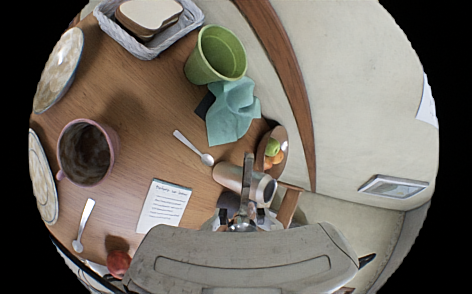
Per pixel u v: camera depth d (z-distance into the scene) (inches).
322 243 2.70
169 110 8.83
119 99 5.93
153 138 8.21
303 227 3.65
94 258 3.18
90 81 3.98
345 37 4.33
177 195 9.96
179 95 9.22
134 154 7.26
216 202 13.80
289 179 52.25
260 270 2.36
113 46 4.36
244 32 8.05
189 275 2.16
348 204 40.89
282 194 66.21
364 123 9.42
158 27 4.89
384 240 16.90
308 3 3.64
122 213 6.46
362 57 4.62
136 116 7.05
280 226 4.21
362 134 10.80
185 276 2.10
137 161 7.45
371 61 4.25
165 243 3.11
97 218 4.78
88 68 3.52
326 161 21.85
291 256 2.58
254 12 5.66
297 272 2.04
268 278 2.06
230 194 13.71
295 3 4.10
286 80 10.52
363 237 26.98
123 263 4.28
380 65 3.82
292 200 23.93
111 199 5.91
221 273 2.32
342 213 40.75
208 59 9.69
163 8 4.44
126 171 6.86
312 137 16.64
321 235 3.03
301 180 44.70
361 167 16.32
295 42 7.07
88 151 4.56
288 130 19.30
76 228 2.91
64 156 2.18
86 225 3.83
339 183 28.68
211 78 7.98
